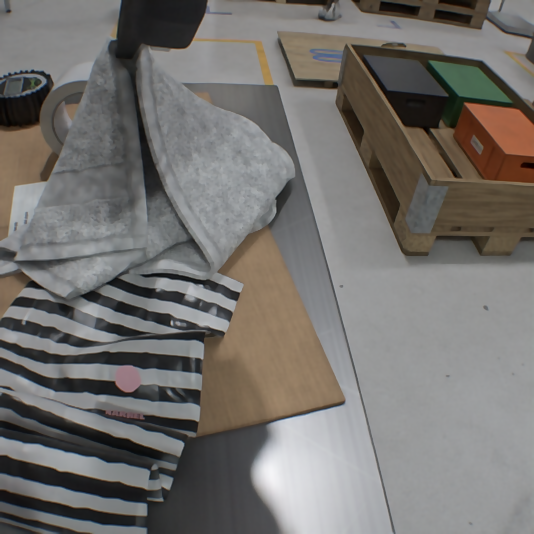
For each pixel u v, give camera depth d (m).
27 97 0.469
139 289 0.346
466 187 1.567
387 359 1.439
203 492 0.256
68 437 0.236
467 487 1.169
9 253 0.352
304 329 0.340
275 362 0.318
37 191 0.415
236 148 0.388
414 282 1.679
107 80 0.315
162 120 0.332
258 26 3.373
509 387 1.403
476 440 1.268
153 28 0.196
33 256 0.331
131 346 0.288
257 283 0.365
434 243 1.840
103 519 0.209
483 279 1.729
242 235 0.371
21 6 3.447
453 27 4.035
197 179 0.357
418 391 1.369
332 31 3.466
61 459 0.206
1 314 0.318
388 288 1.646
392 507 1.121
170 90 0.342
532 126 1.992
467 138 2.051
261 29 3.330
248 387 0.303
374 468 0.276
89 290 0.324
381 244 1.801
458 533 1.081
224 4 3.711
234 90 0.595
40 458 0.205
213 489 0.258
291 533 0.245
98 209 0.338
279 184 0.407
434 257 1.783
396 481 1.171
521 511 1.126
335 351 0.334
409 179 1.695
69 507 0.207
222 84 0.604
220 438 0.281
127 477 0.205
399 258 1.758
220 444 0.278
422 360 1.448
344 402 0.306
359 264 1.713
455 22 4.098
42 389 0.278
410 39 3.576
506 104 2.160
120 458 0.213
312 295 0.368
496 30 4.226
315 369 0.317
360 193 2.012
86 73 0.392
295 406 0.297
